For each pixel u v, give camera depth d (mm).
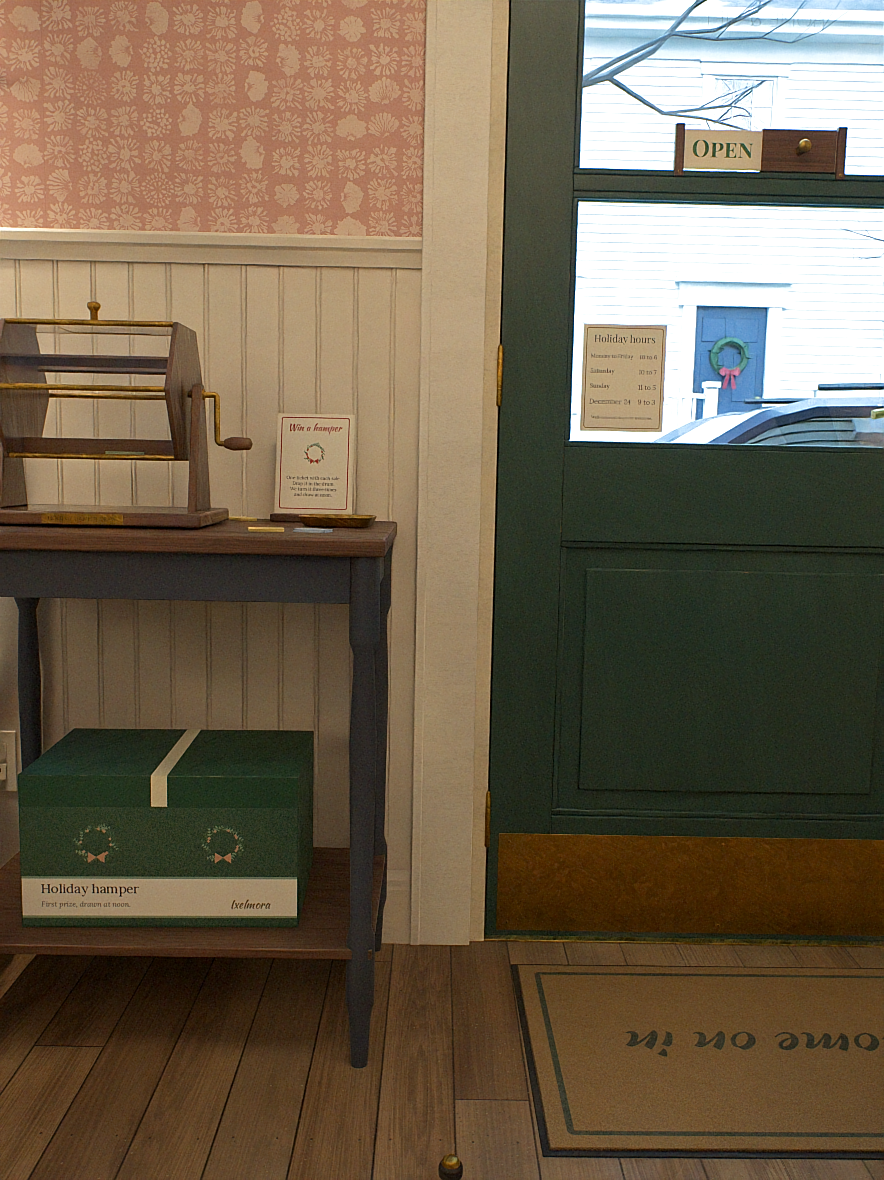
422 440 1891
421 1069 1602
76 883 1618
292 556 1507
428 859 1993
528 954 1984
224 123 1841
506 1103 1521
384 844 1958
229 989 1830
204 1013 1749
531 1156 1406
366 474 1916
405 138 1847
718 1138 1442
